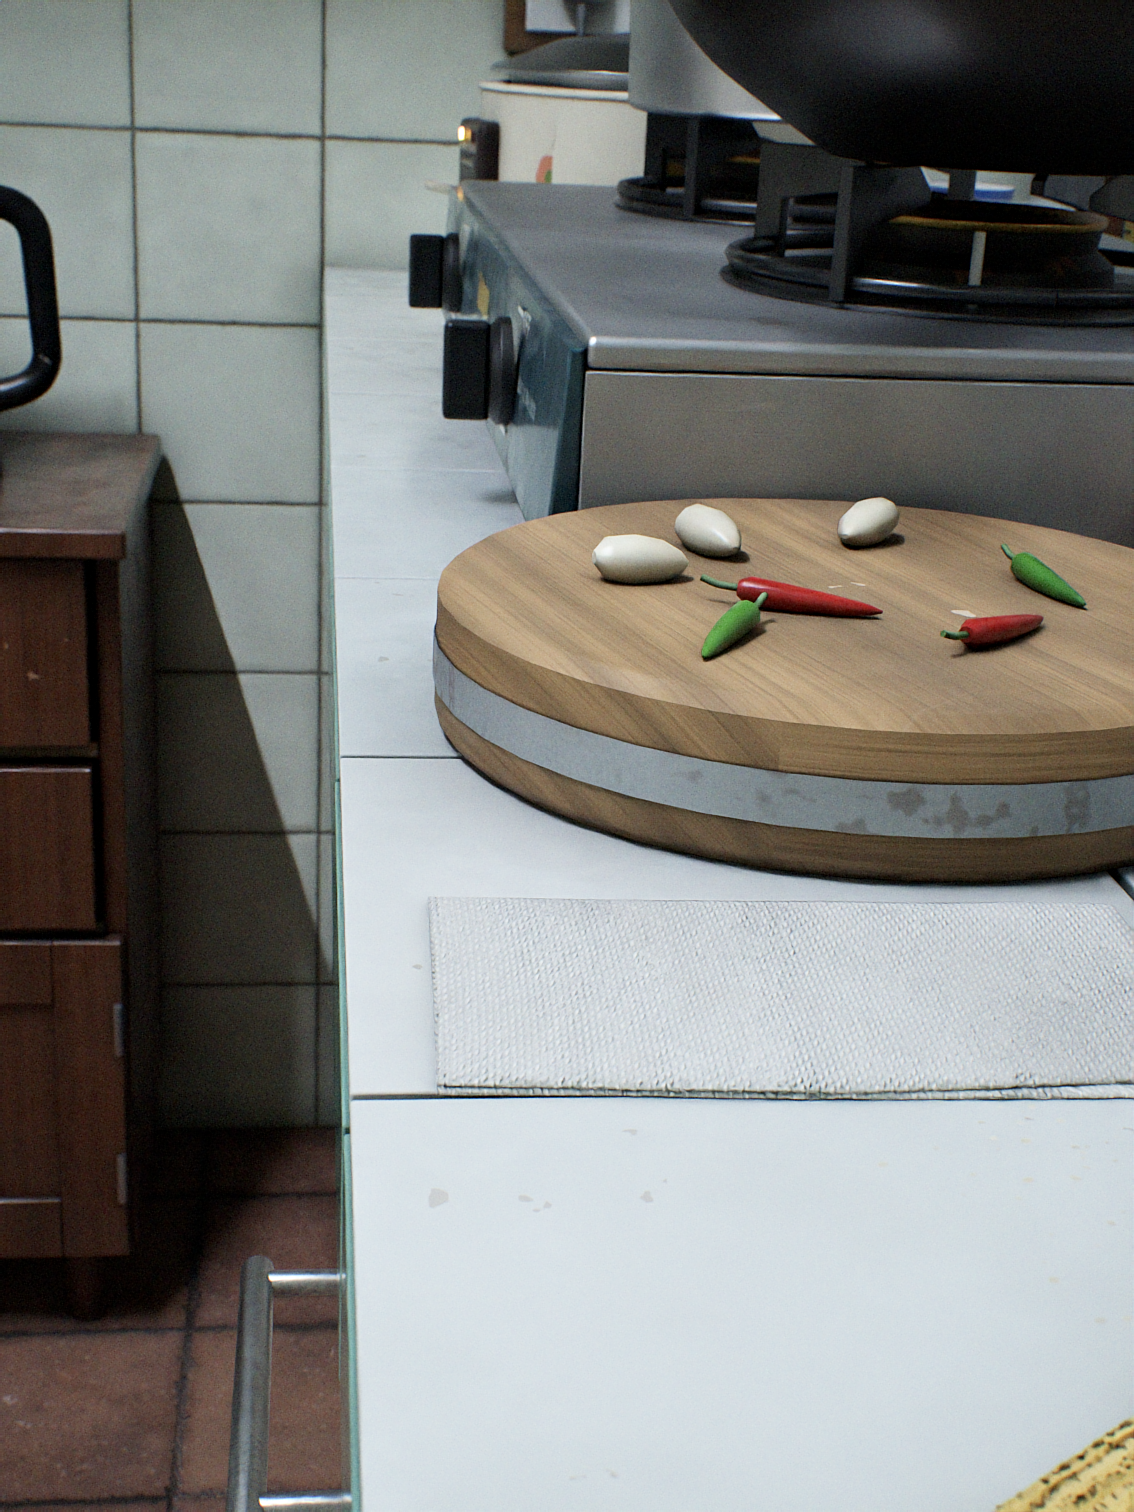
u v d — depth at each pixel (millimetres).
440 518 887
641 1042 433
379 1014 447
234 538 1790
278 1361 1644
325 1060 1965
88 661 1464
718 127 1146
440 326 1423
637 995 455
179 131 1676
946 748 514
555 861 533
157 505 1774
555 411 748
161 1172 1900
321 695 1845
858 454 750
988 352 743
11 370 1723
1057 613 615
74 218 1689
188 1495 1494
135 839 1610
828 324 783
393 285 1620
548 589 612
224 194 1696
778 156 947
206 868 1888
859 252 821
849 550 677
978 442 753
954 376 745
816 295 850
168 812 1866
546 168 1458
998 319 804
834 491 753
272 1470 1523
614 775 541
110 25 1644
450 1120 406
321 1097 1978
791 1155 399
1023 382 750
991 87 771
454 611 594
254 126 1681
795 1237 372
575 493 744
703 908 504
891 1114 416
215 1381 1617
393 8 1663
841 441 748
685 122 1264
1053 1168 399
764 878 528
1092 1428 325
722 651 560
